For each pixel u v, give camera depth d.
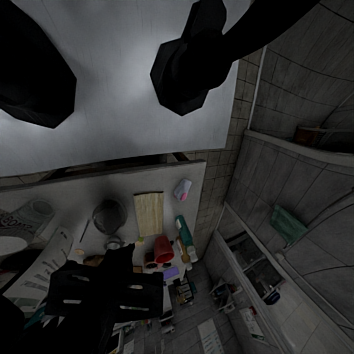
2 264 1.130
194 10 0.217
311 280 0.770
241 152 1.493
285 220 0.904
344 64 1.369
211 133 0.426
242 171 1.518
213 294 2.225
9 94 0.156
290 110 1.479
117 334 1.724
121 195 0.362
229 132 1.316
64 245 0.321
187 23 0.227
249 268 2.446
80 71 0.217
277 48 0.956
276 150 1.010
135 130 0.337
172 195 0.434
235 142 1.422
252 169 1.348
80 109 0.258
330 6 0.948
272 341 1.146
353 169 0.562
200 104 0.351
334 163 0.605
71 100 0.233
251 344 1.454
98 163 0.794
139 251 0.558
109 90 0.263
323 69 1.289
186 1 0.211
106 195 0.344
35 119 0.220
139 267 0.627
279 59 1.021
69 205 0.315
